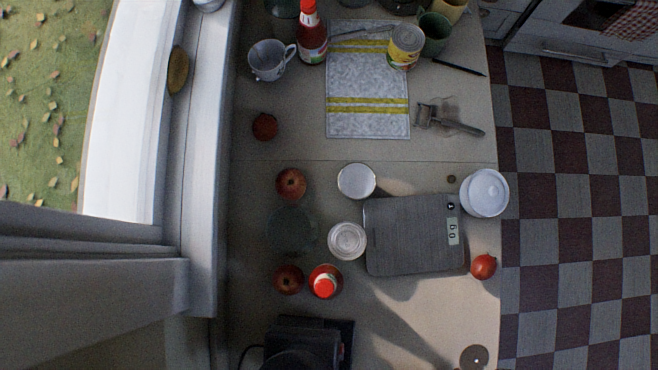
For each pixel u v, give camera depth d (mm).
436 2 871
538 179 1807
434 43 839
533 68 1891
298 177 816
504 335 1702
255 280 849
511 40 1735
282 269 793
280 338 644
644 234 1766
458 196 876
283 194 818
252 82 912
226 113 842
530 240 1765
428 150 890
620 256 1750
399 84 908
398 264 837
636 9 1211
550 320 1709
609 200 1793
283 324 720
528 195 1796
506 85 1874
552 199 1793
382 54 919
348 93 904
